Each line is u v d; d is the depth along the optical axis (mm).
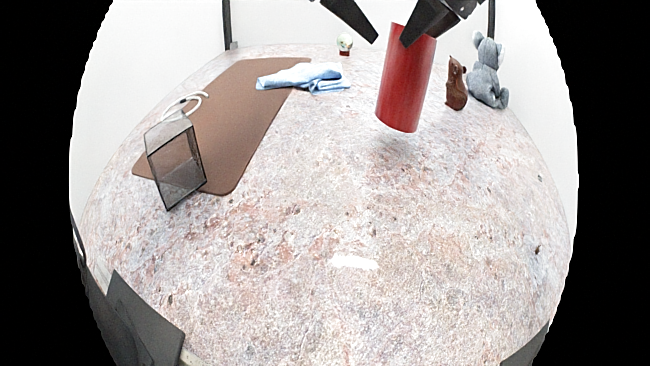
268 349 167
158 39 478
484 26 650
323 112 445
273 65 657
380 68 662
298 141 376
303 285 212
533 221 245
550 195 284
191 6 591
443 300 193
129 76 390
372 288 209
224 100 492
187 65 669
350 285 212
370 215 272
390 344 170
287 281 214
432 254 231
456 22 262
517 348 120
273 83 513
